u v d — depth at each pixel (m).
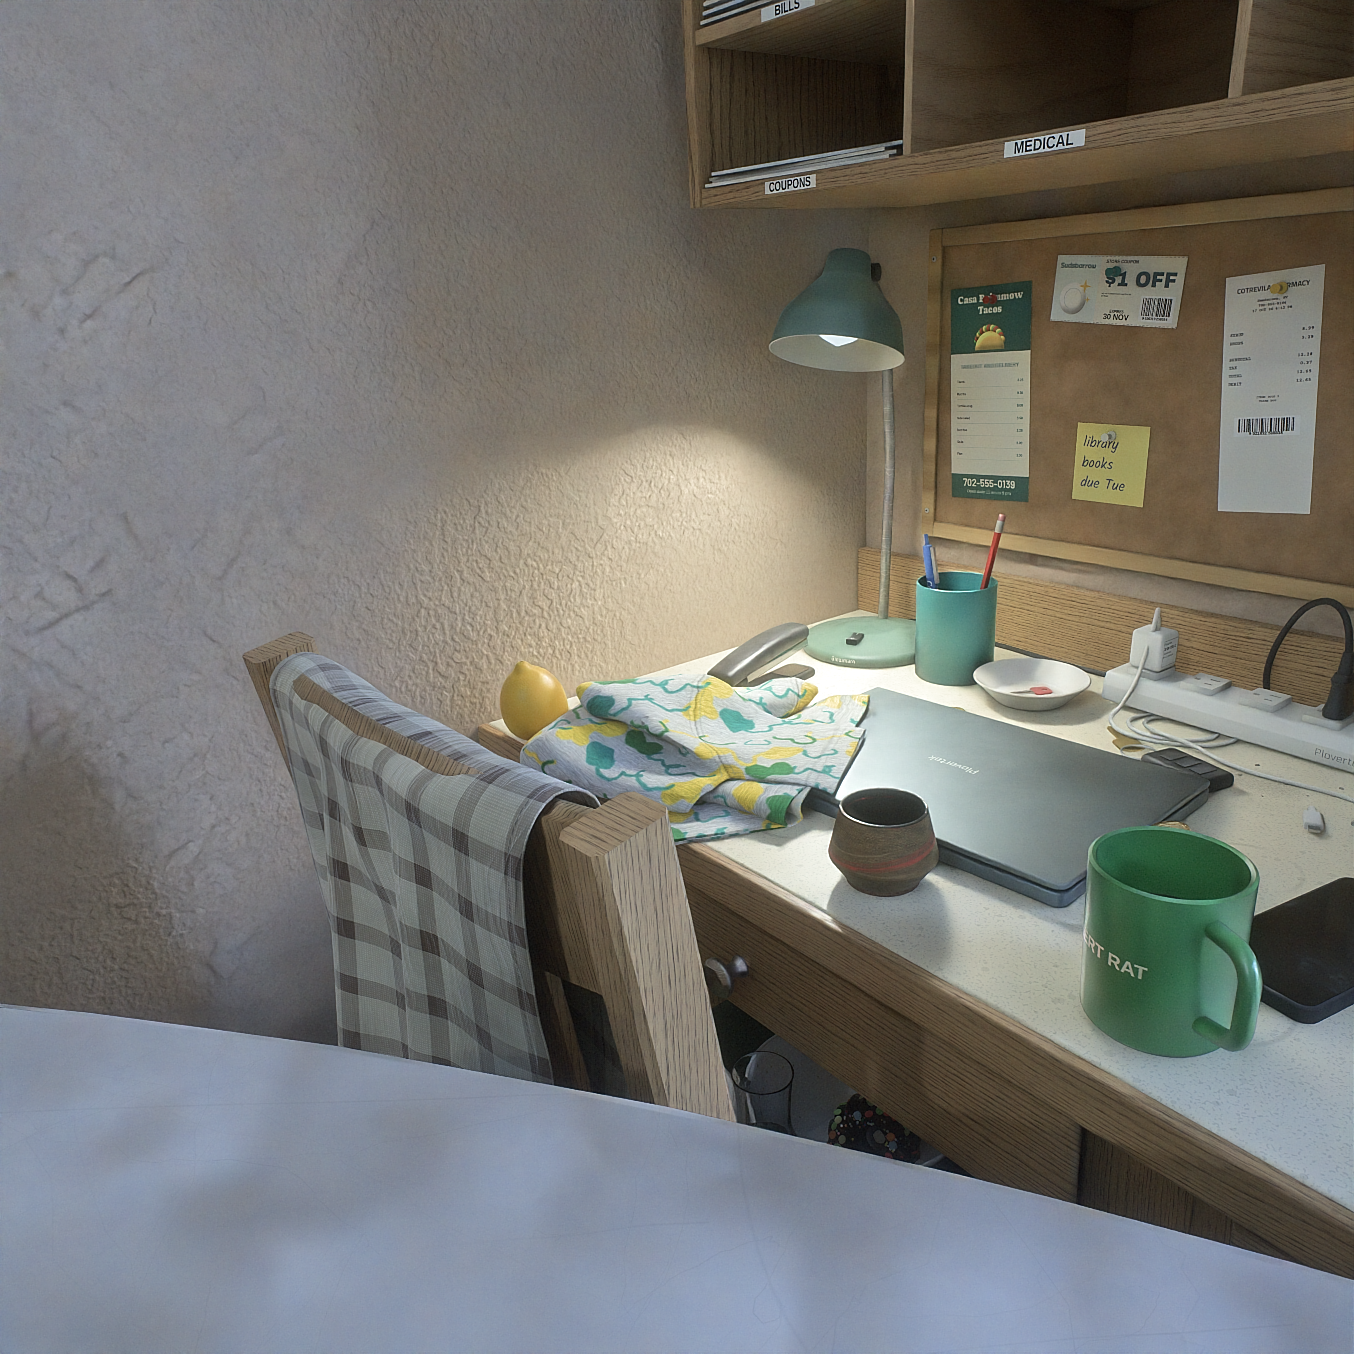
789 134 1.053
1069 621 1.133
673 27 1.023
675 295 1.095
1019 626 1.184
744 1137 0.249
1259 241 0.906
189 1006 0.959
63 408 0.793
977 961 0.660
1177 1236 0.219
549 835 0.457
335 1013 1.051
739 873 0.772
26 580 0.804
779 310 1.183
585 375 1.053
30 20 0.730
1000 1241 0.219
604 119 1.001
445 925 0.516
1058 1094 0.581
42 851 0.855
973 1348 0.198
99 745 0.862
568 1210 0.232
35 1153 0.257
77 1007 0.901
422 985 0.537
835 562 1.333
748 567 1.245
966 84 0.841
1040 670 1.083
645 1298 0.211
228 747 0.925
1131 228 0.983
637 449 1.111
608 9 0.979
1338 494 0.906
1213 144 0.727
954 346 1.167
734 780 0.865
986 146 0.766
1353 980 0.609
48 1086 0.280
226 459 0.869
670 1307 0.209
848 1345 0.200
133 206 0.790
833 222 1.200
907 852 0.713
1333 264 0.868
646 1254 0.221
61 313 0.778
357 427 0.928
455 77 0.909
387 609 0.984
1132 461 1.040
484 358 0.984
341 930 0.604
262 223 0.845
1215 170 0.931
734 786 0.854
